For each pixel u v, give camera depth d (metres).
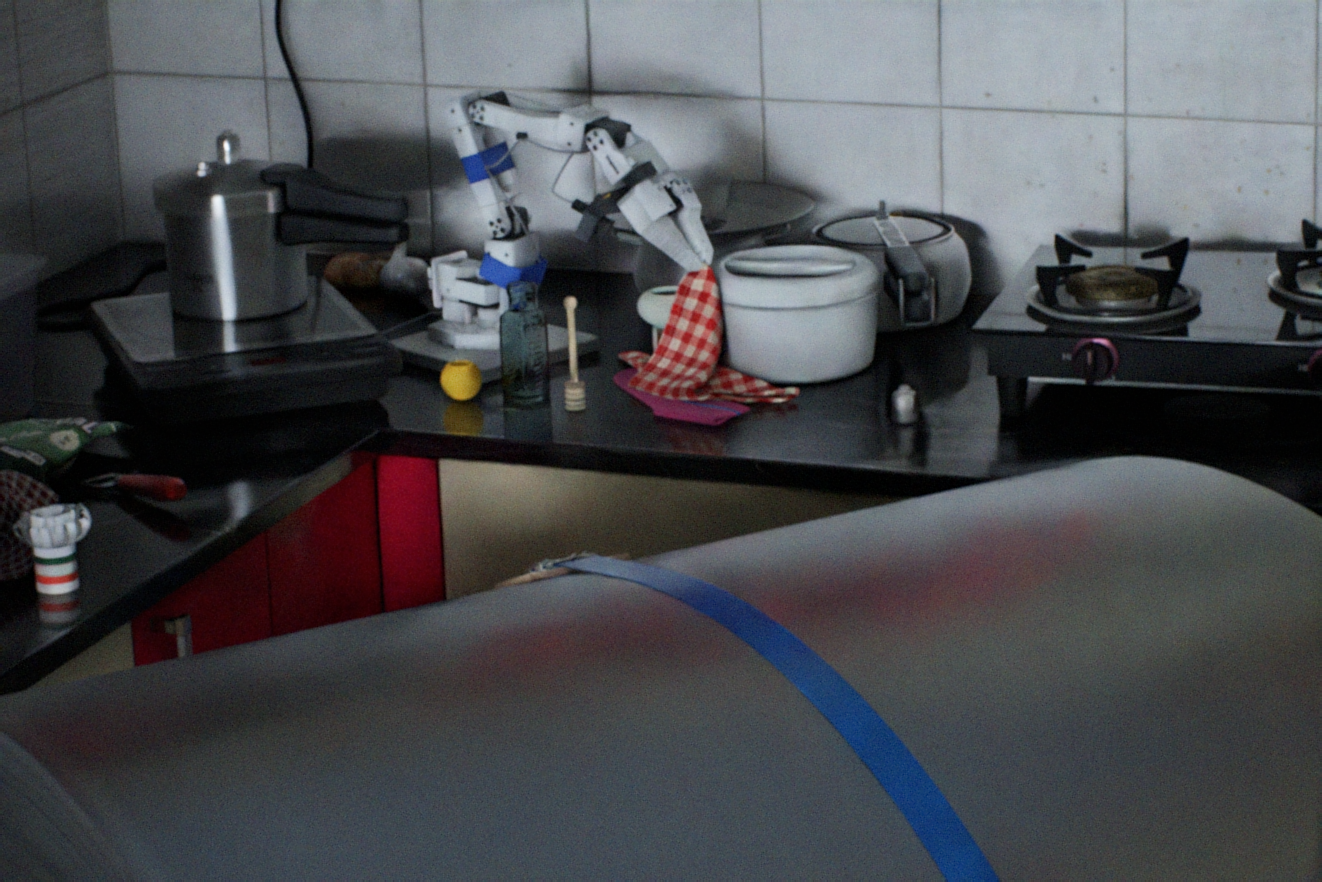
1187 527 2.415
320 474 3.306
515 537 3.422
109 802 2.025
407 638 2.259
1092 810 2.141
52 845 2.083
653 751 2.116
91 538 3.132
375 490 3.511
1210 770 2.188
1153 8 3.660
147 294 3.951
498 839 2.031
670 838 2.055
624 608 2.291
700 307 3.499
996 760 2.156
